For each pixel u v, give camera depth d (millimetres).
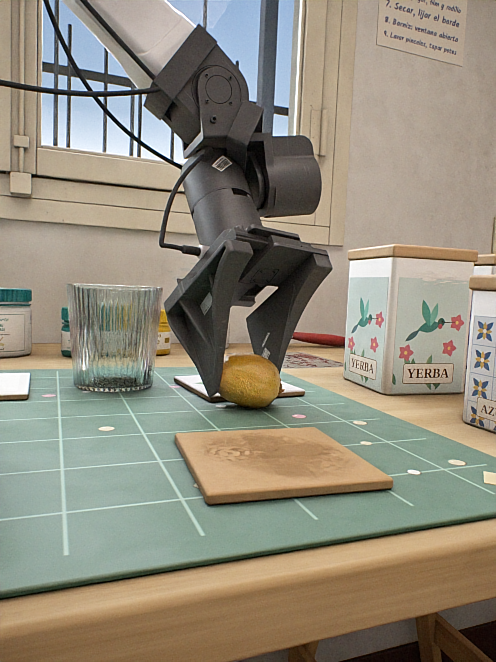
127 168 808
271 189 452
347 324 575
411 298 495
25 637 147
